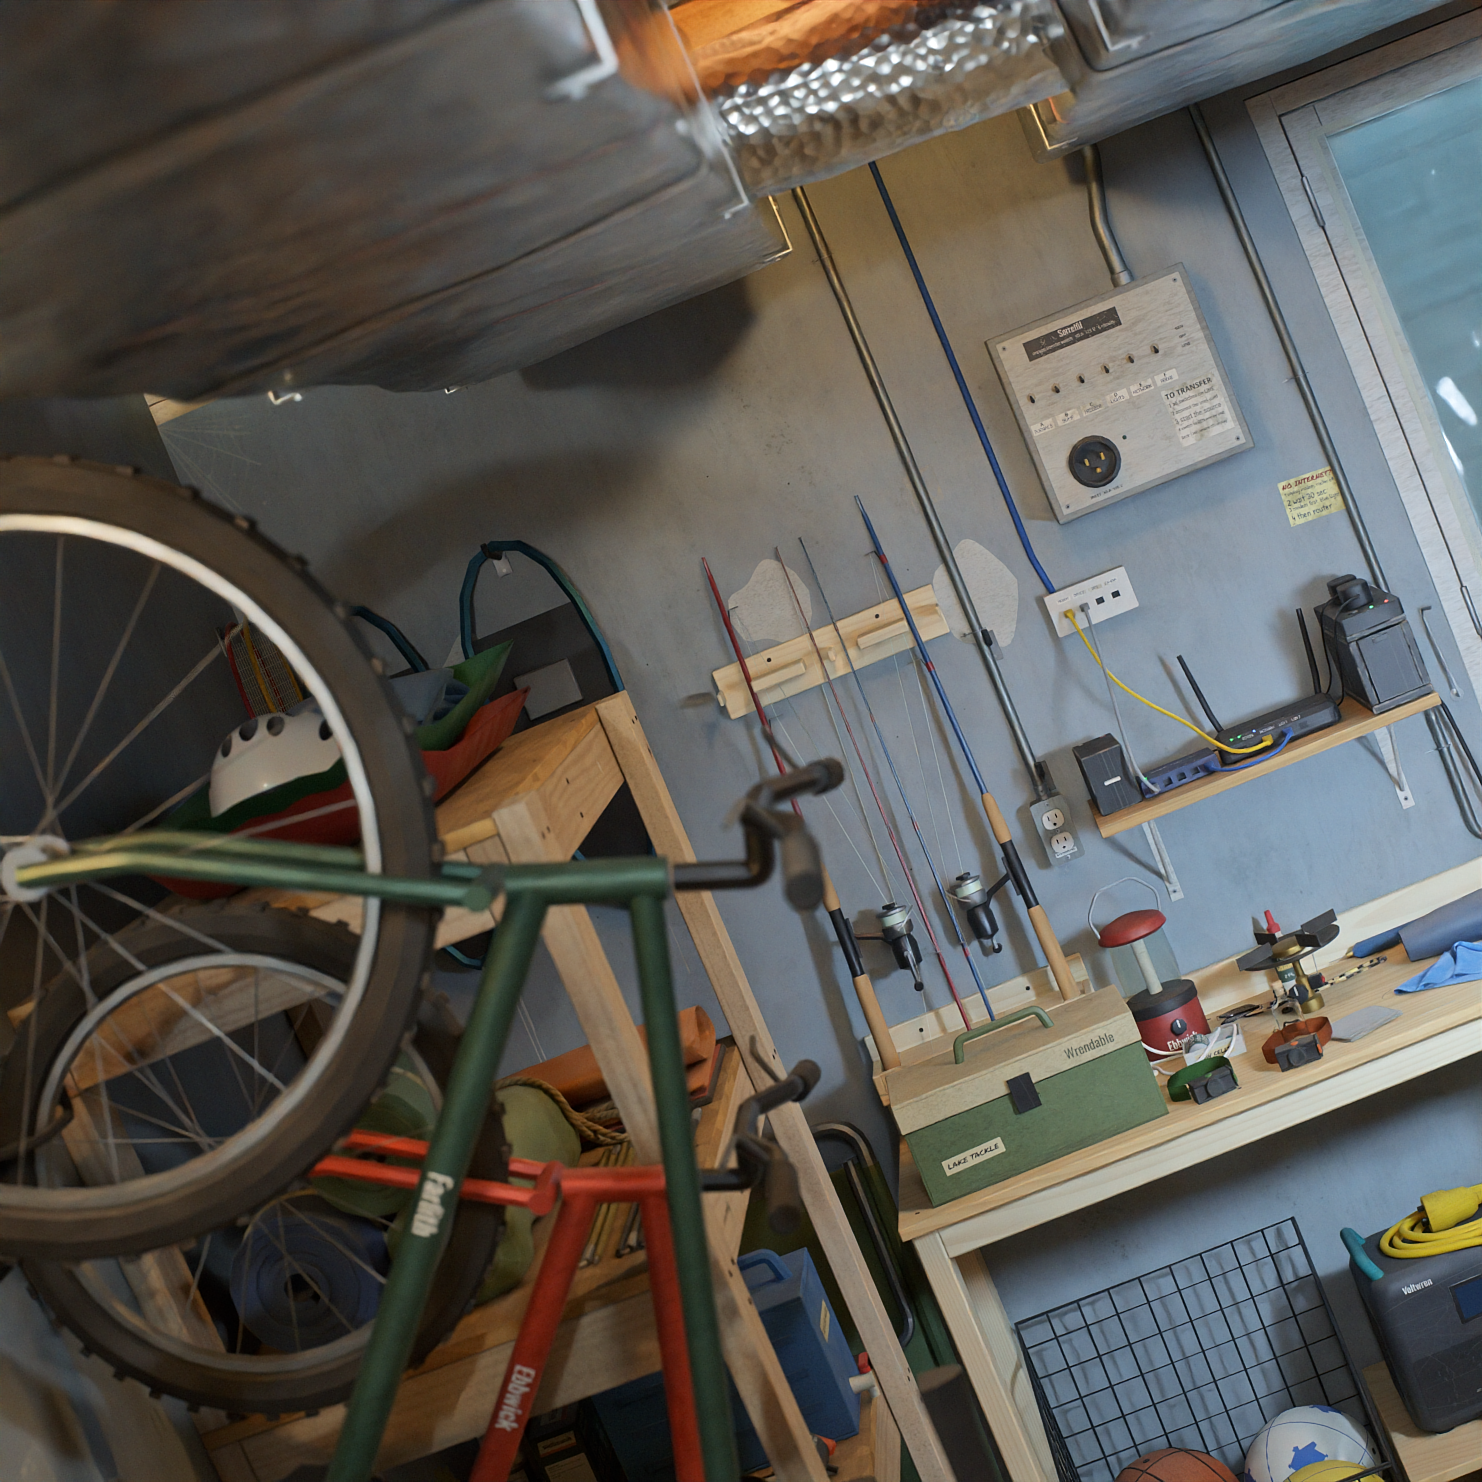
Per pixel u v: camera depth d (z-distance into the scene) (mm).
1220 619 4523
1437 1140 4607
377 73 1348
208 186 1431
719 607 4535
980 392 4499
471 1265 2763
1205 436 4383
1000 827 4506
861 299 4491
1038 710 4556
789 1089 2861
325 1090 2318
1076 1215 4653
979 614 4542
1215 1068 4232
